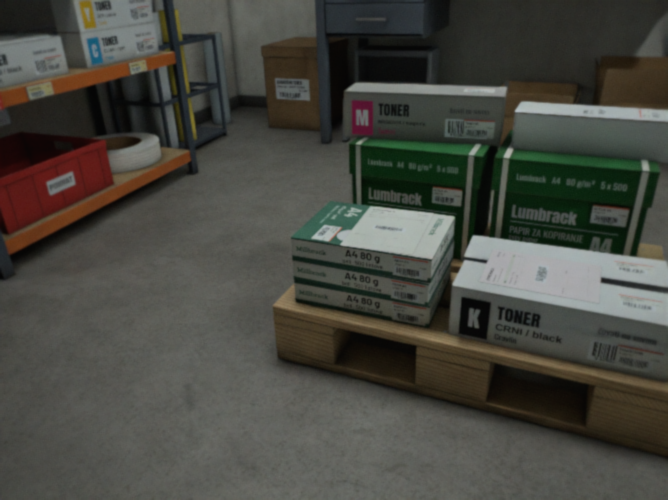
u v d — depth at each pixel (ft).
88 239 6.230
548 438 3.434
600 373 3.246
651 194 3.748
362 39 10.291
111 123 8.722
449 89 4.406
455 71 10.210
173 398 3.860
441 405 3.719
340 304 3.896
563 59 9.485
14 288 5.297
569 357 3.343
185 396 3.874
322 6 8.355
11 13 6.911
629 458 3.278
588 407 3.406
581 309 3.179
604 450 3.337
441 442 3.431
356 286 3.777
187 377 4.055
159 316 4.788
